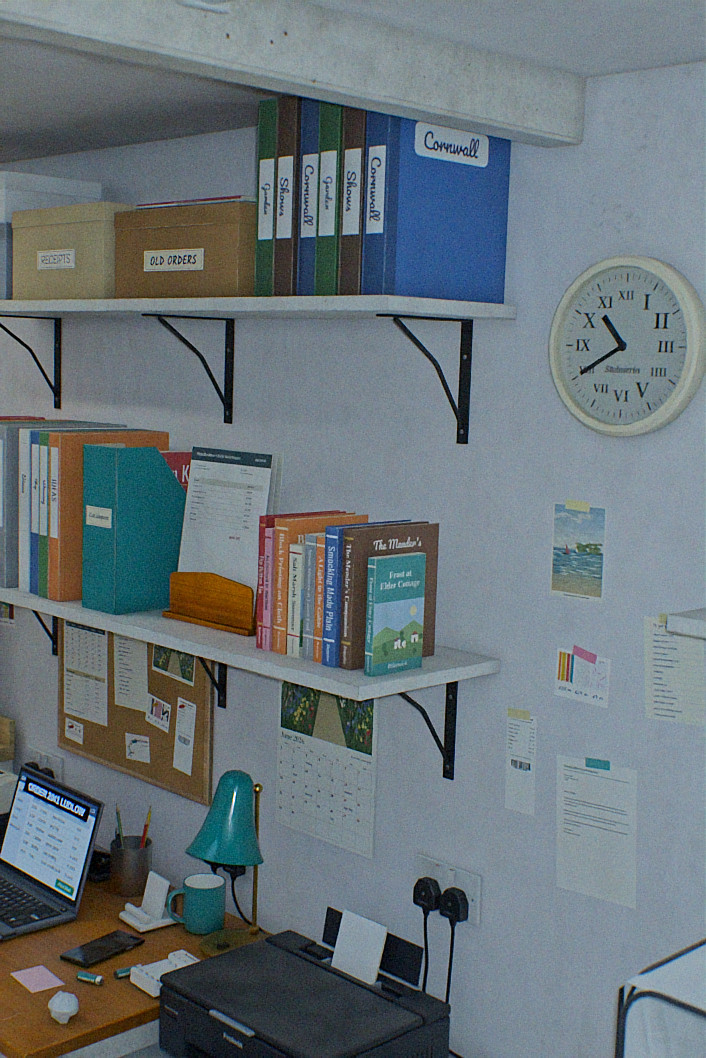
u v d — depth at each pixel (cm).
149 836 296.6
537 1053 223.7
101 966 249.0
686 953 161.3
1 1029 224.7
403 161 199.9
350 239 203.6
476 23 174.7
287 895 265.5
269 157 215.3
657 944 206.0
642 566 203.8
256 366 262.5
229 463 243.0
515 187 216.2
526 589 219.5
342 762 251.6
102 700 303.3
